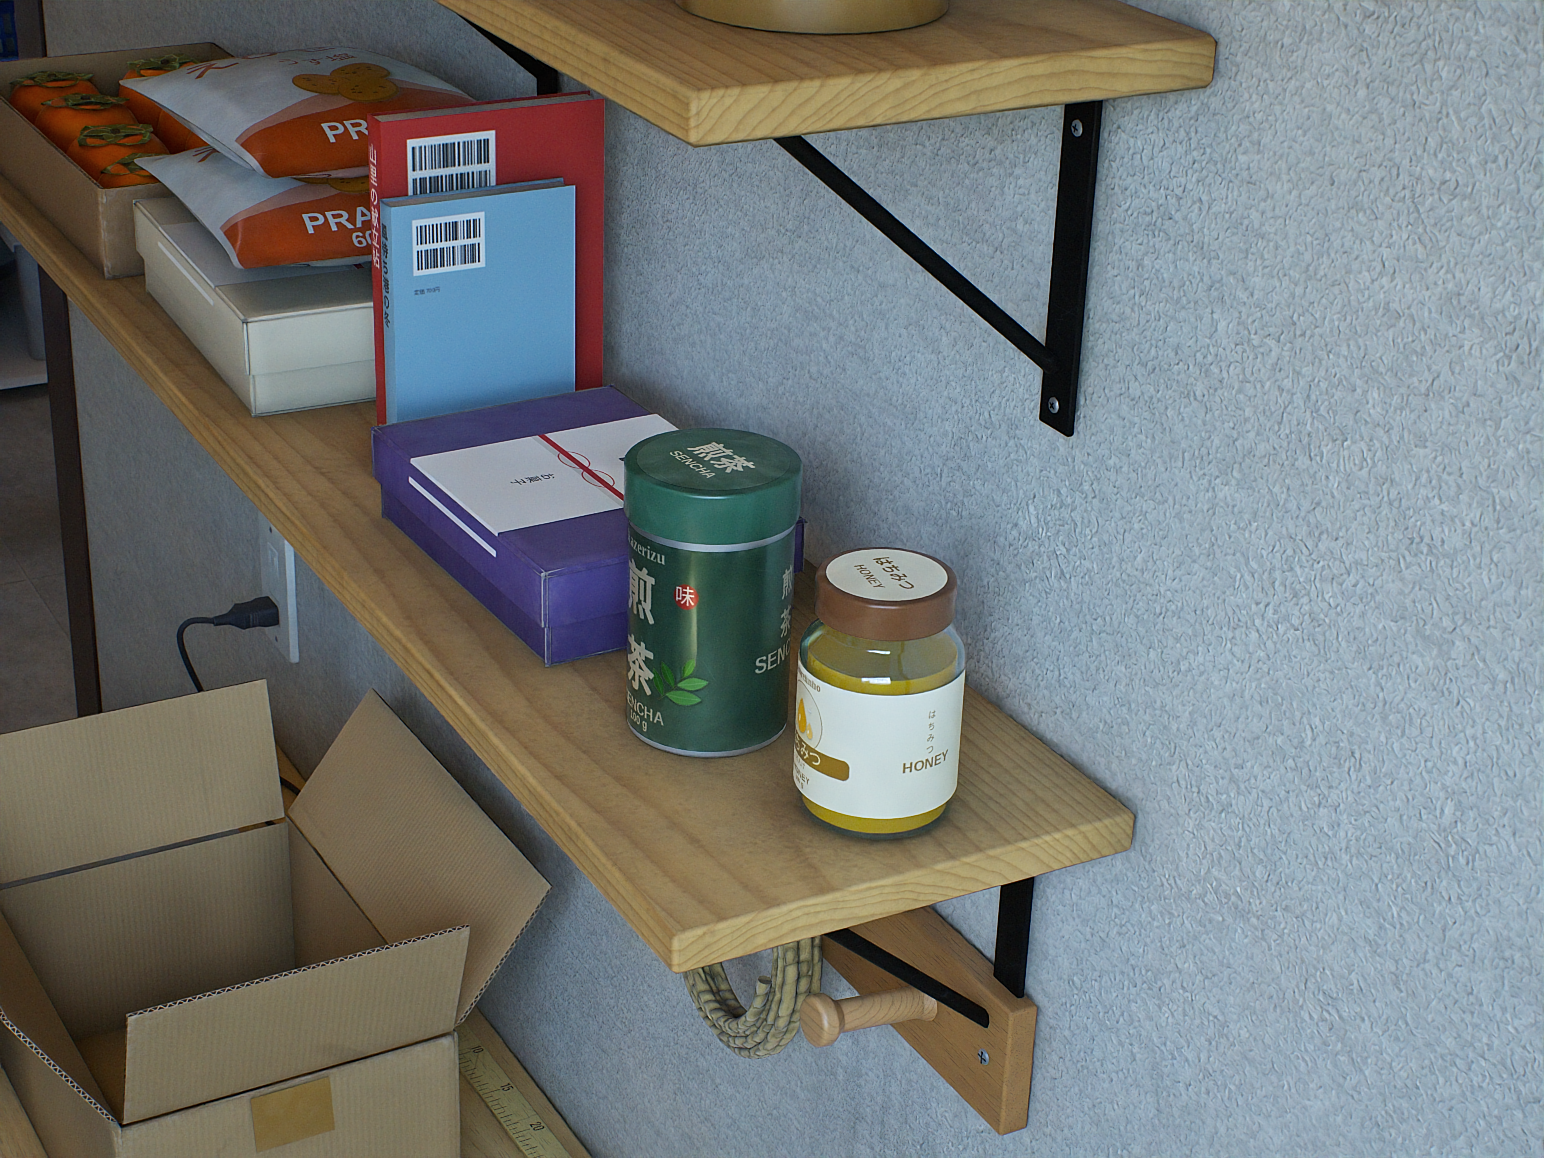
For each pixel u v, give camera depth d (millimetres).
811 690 1068
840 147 1246
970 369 1179
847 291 1264
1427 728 949
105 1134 1569
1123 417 1081
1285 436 991
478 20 1022
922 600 1045
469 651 1226
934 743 1069
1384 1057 1005
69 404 2735
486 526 1236
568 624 1210
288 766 2235
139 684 2705
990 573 1195
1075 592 1136
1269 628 1020
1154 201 1036
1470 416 900
